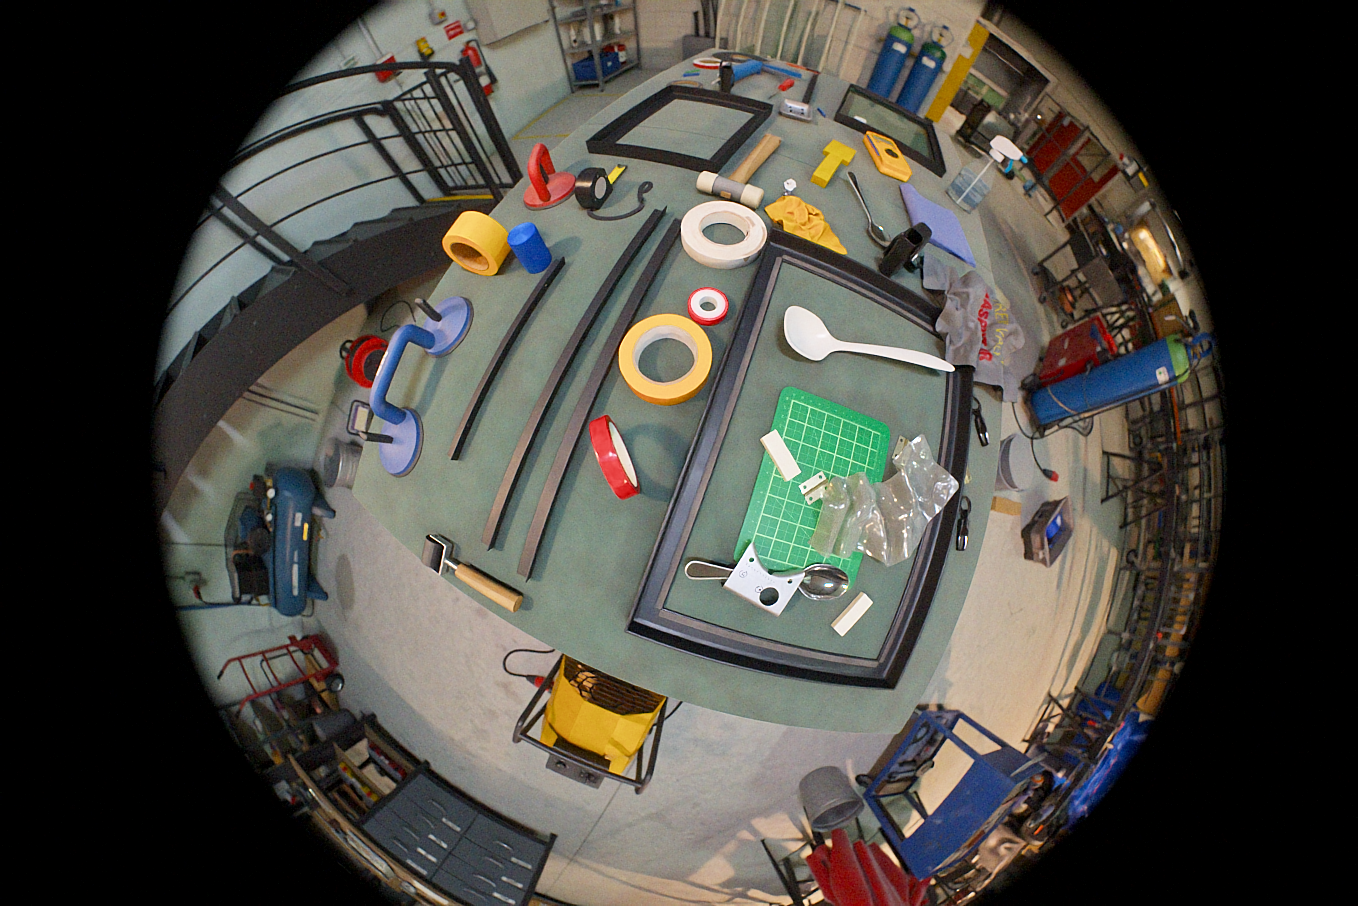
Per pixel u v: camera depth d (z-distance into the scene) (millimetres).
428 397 401
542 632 356
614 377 406
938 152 512
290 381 885
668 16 1109
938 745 881
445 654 1092
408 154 942
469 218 326
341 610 1078
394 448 363
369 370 1098
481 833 634
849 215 460
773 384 406
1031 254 1568
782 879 557
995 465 393
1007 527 1202
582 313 420
